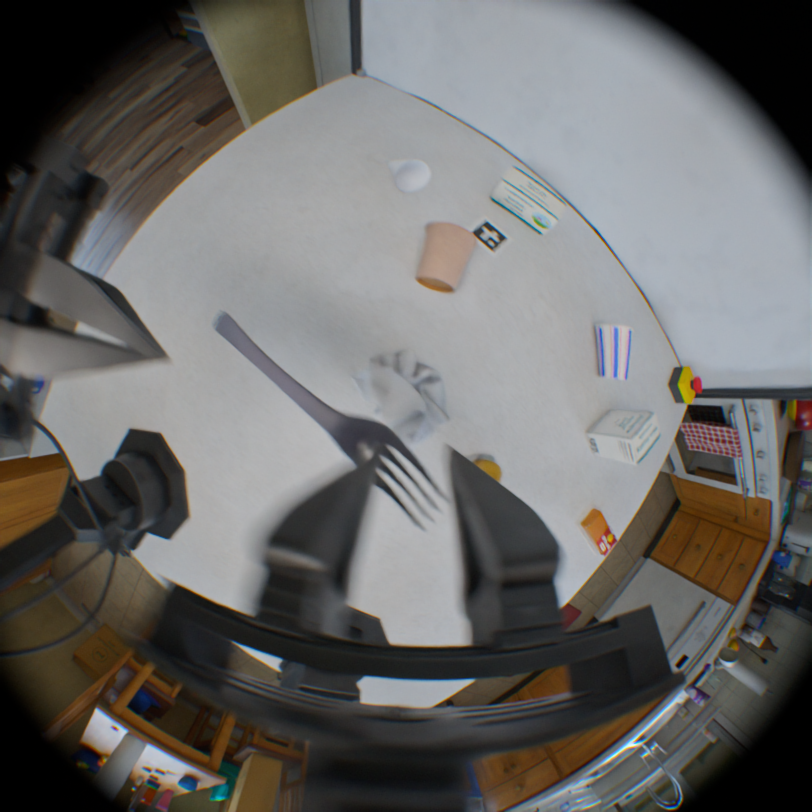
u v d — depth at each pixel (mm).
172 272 331
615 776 534
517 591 59
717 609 659
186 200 316
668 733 538
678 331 414
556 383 422
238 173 326
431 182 372
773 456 449
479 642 63
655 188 232
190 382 355
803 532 438
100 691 493
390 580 414
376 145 353
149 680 690
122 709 439
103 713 356
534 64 173
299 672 356
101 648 839
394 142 355
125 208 850
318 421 140
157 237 316
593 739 657
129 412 340
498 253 395
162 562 364
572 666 57
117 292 78
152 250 318
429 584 423
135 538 345
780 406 401
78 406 316
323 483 94
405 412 342
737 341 279
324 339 377
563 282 412
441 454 407
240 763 750
